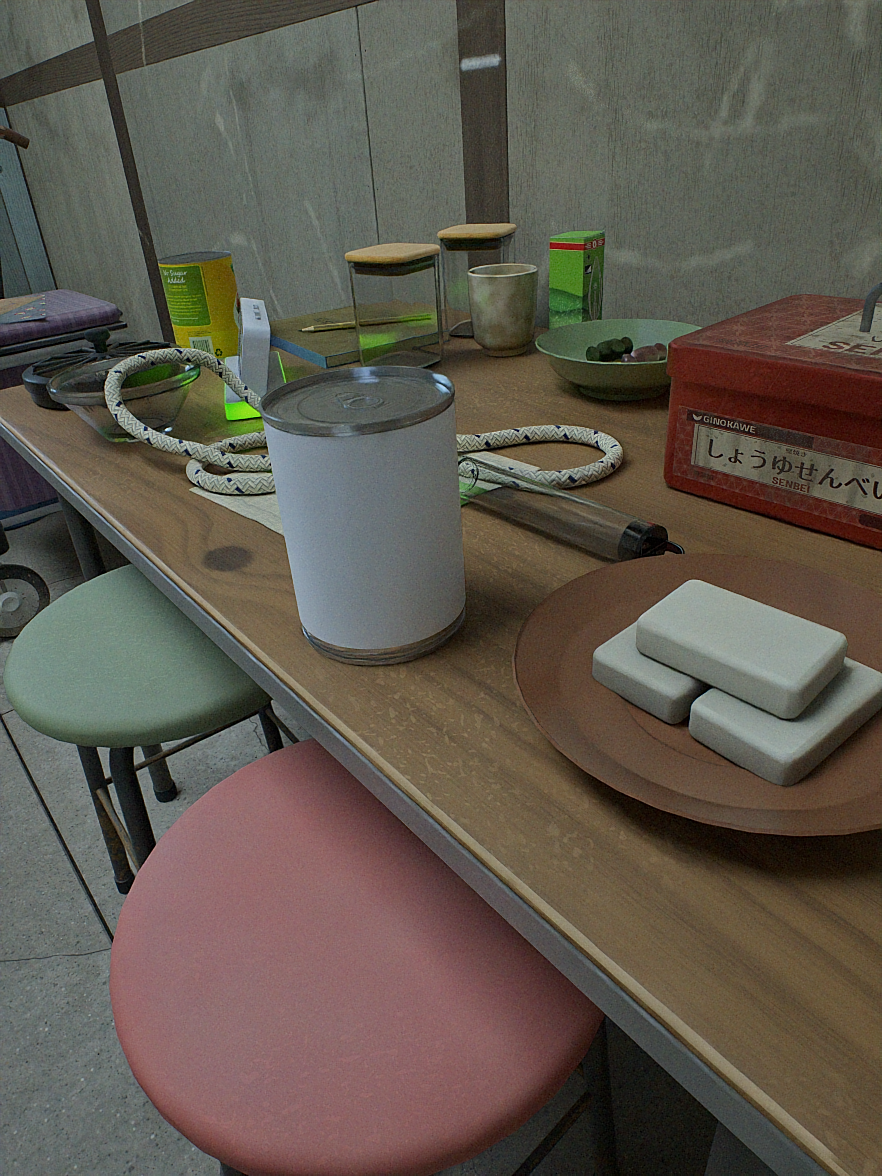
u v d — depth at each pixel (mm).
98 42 1559
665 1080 708
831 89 586
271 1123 339
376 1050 357
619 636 315
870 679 280
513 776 283
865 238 608
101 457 600
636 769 265
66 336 1355
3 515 1821
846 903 229
